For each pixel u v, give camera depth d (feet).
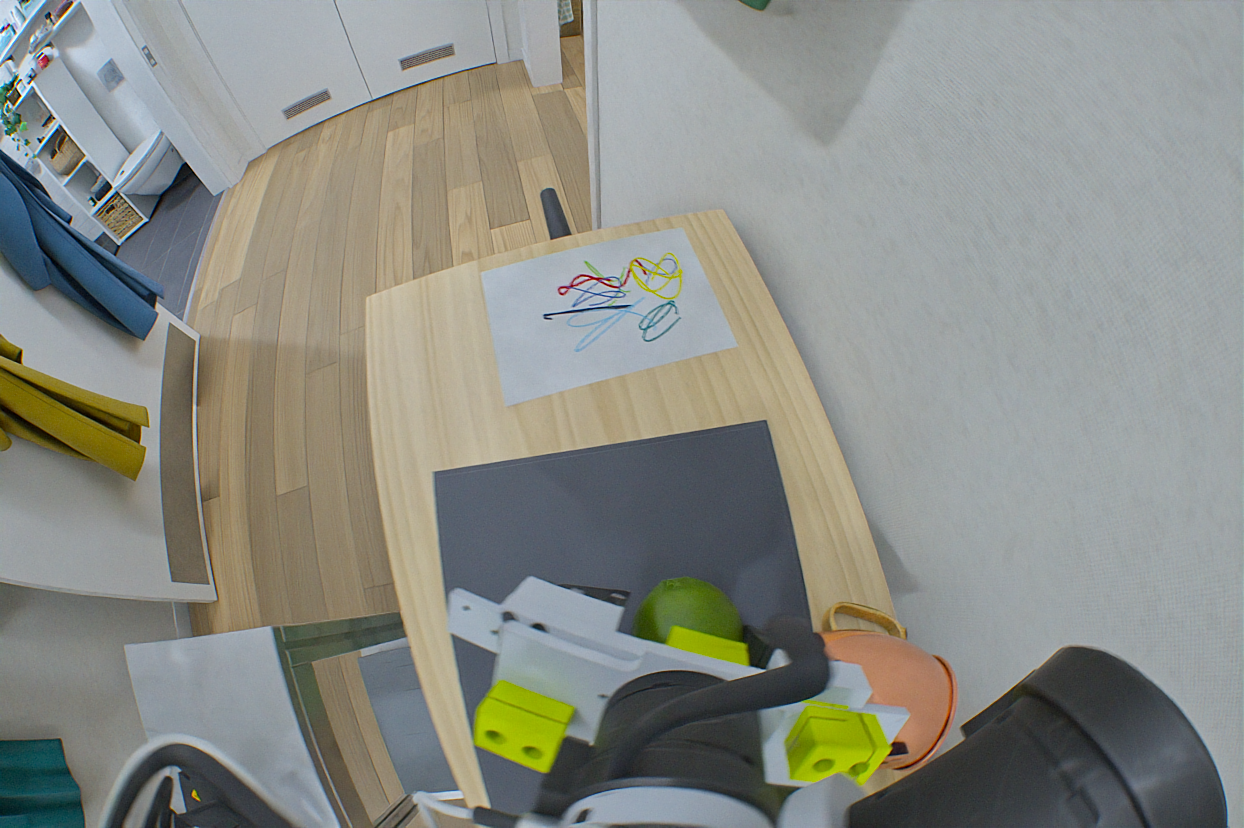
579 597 0.573
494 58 5.555
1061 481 0.449
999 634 0.599
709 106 1.139
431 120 5.108
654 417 1.012
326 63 4.271
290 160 4.959
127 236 4.573
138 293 2.351
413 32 4.501
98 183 3.213
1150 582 0.281
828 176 0.790
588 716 0.456
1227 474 0.164
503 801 0.723
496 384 1.022
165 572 2.413
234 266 4.271
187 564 2.758
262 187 4.778
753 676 0.176
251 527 3.300
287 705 0.852
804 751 0.365
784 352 1.078
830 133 0.721
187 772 0.663
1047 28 0.203
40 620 0.939
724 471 0.971
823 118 0.718
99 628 1.625
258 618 3.036
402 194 4.584
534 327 1.071
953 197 0.511
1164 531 0.264
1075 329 0.377
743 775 0.283
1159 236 0.206
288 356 3.866
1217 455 0.180
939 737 0.554
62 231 1.172
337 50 4.159
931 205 0.563
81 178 2.799
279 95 4.306
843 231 0.818
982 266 0.510
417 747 2.185
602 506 0.938
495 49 5.382
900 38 0.435
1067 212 0.328
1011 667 0.561
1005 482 0.568
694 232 1.187
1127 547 0.327
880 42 0.477
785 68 0.742
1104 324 0.328
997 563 0.604
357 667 3.014
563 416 1.004
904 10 0.390
